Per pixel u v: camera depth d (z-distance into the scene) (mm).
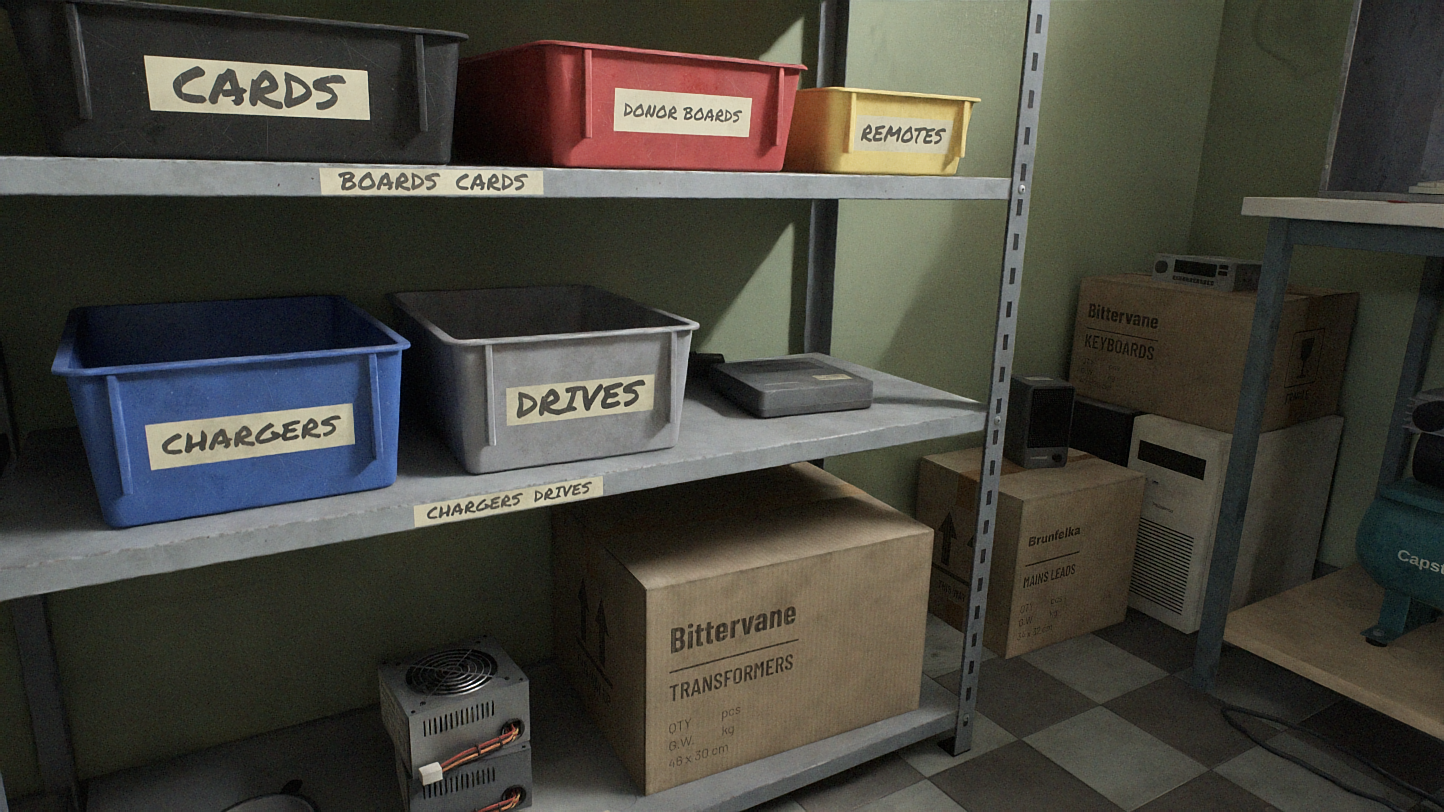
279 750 1287
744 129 1044
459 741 1127
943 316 1865
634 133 973
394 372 906
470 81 1099
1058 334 2063
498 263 1366
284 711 1354
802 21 1539
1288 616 1668
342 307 1143
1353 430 1965
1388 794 1387
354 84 826
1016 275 1267
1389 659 1529
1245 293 1804
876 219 1718
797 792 1354
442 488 944
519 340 948
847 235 1691
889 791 1362
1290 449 1857
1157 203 2139
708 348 1591
